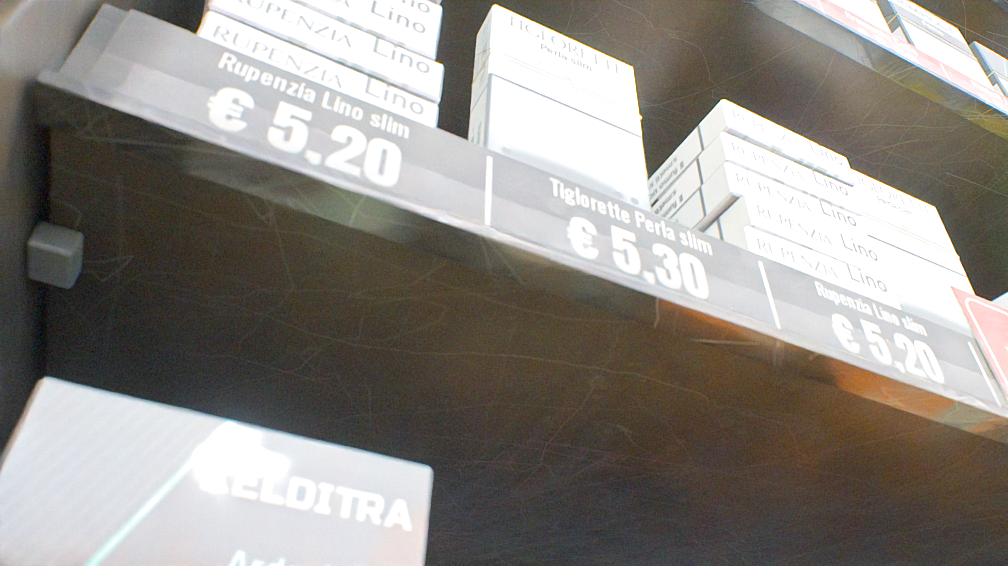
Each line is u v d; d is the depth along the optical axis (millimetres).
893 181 342
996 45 475
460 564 280
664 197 241
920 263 260
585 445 202
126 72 122
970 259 381
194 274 150
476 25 287
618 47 292
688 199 227
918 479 212
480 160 150
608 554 267
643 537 253
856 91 304
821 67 296
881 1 374
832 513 232
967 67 364
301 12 164
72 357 176
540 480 220
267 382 182
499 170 150
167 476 97
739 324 149
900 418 185
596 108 223
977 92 318
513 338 164
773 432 193
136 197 133
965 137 321
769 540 251
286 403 189
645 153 334
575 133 210
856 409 183
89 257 147
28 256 138
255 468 103
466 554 272
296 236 140
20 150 116
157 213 136
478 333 163
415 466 114
